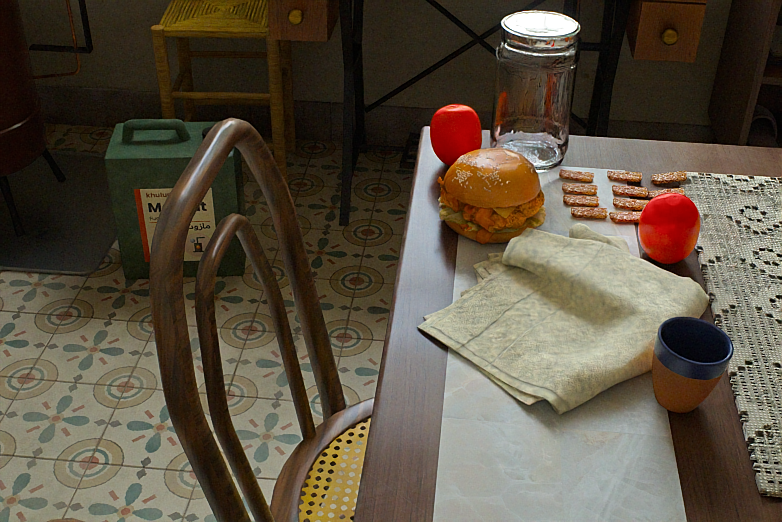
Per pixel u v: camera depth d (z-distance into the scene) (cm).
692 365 76.3
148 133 213.8
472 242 101.0
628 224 104.2
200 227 215.8
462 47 249.5
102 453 179.3
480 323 89.4
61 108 280.6
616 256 93.4
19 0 264.5
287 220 112.0
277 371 198.3
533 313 89.2
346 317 212.9
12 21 218.3
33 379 195.5
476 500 73.0
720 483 75.0
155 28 225.8
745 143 227.6
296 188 256.6
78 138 277.1
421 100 269.0
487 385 83.4
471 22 255.0
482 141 119.2
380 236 238.8
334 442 119.6
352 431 121.2
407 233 102.5
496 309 90.4
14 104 224.3
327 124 274.8
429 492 73.8
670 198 95.7
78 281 222.1
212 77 271.6
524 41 104.1
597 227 103.7
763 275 96.7
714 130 251.4
